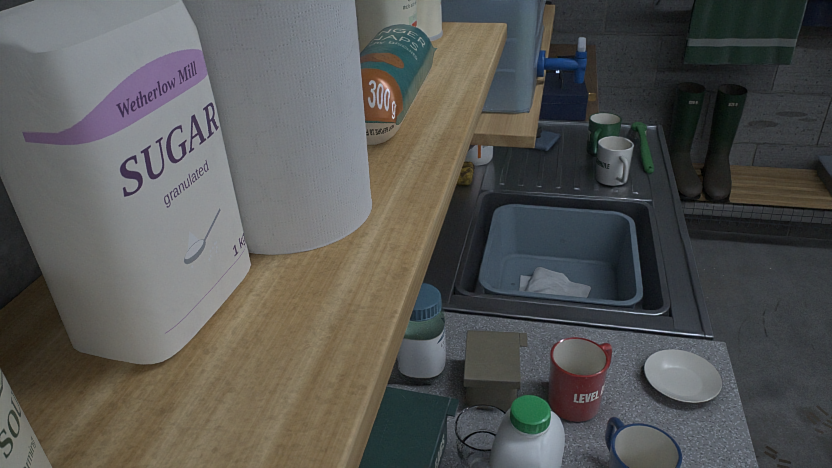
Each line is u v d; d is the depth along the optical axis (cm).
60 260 29.3
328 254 39.9
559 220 152.3
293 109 35.5
